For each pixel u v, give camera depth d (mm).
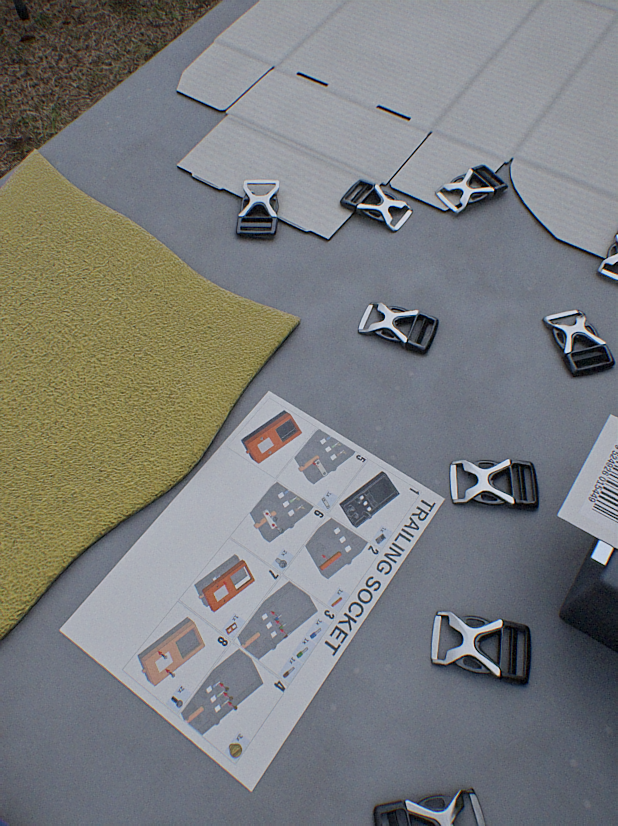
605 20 725
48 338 530
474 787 382
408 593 434
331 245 580
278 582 438
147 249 572
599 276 561
